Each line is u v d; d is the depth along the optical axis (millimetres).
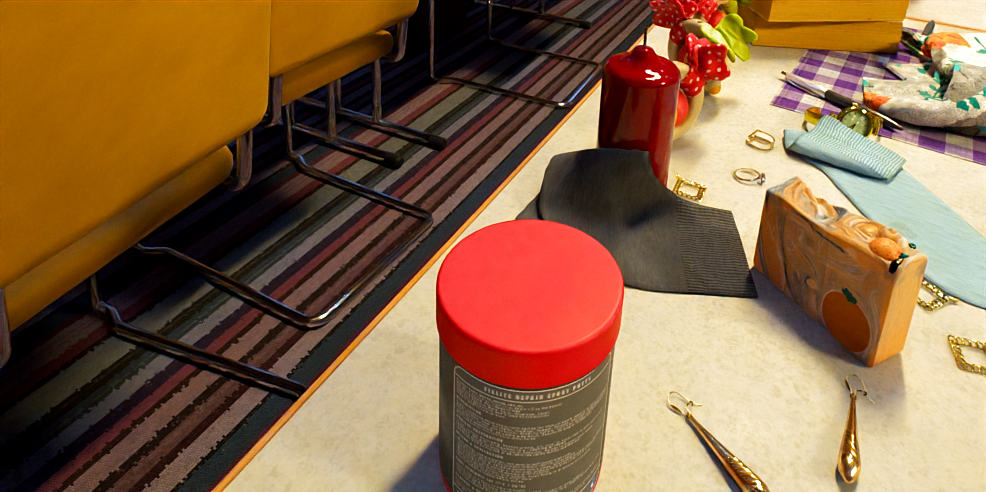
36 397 1107
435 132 2010
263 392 1142
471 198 1706
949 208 496
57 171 674
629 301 389
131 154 762
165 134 805
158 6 736
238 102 922
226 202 1628
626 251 424
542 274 269
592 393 254
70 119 671
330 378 327
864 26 786
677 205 464
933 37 748
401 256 1485
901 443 313
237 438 1061
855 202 496
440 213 1640
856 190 511
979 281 421
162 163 815
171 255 1417
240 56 897
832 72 734
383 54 1468
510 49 2668
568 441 253
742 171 531
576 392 246
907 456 307
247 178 1000
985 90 593
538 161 526
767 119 619
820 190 512
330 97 1845
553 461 253
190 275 1390
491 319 245
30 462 1005
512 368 234
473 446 254
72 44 648
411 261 1472
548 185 467
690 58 558
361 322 1300
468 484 262
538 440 247
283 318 1297
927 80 679
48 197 673
